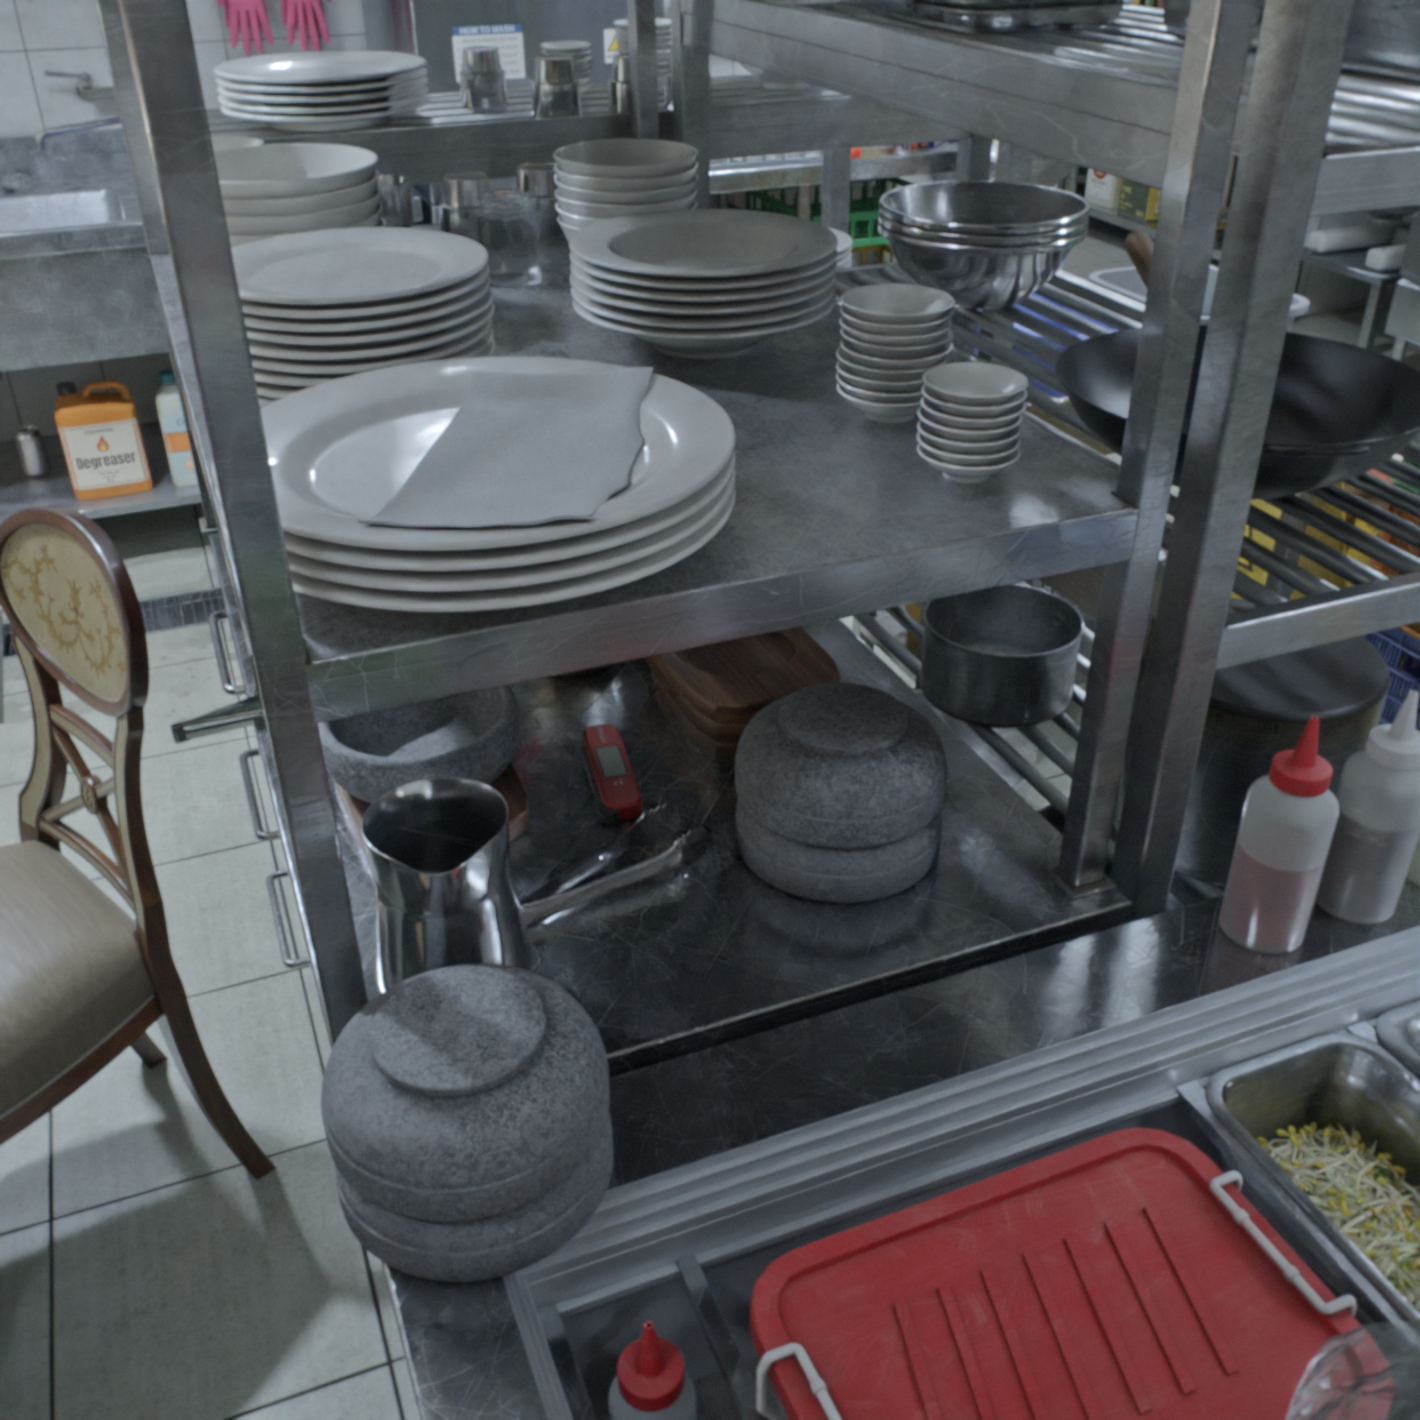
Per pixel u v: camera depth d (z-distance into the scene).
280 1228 1.966
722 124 1.986
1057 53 1.467
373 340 1.163
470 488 0.943
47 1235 1.959
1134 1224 0.939
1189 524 1.092
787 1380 0.839
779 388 1.286
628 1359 0.941
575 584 0.879
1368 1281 0.989
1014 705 1.771
